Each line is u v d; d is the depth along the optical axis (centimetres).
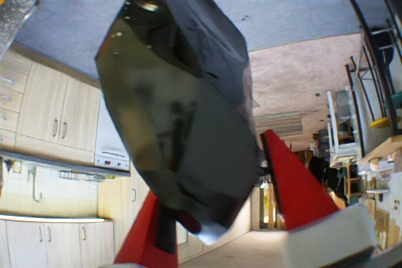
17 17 13.4
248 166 6.2
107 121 219.1
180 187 5.4
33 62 149.2
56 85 170.1
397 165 85.0
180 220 6.3
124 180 240.0
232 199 5.9
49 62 169.5
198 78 5.5
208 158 5.7
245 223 685.7
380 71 82.9
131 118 6.0
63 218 206.3
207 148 5.7
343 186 409.6
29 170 176.3
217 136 5.9
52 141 163.1
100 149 207.5
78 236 191.4
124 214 230.6
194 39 6.3
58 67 178.3
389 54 116.9
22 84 140.4
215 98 5.8
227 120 6.0
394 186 162.7
